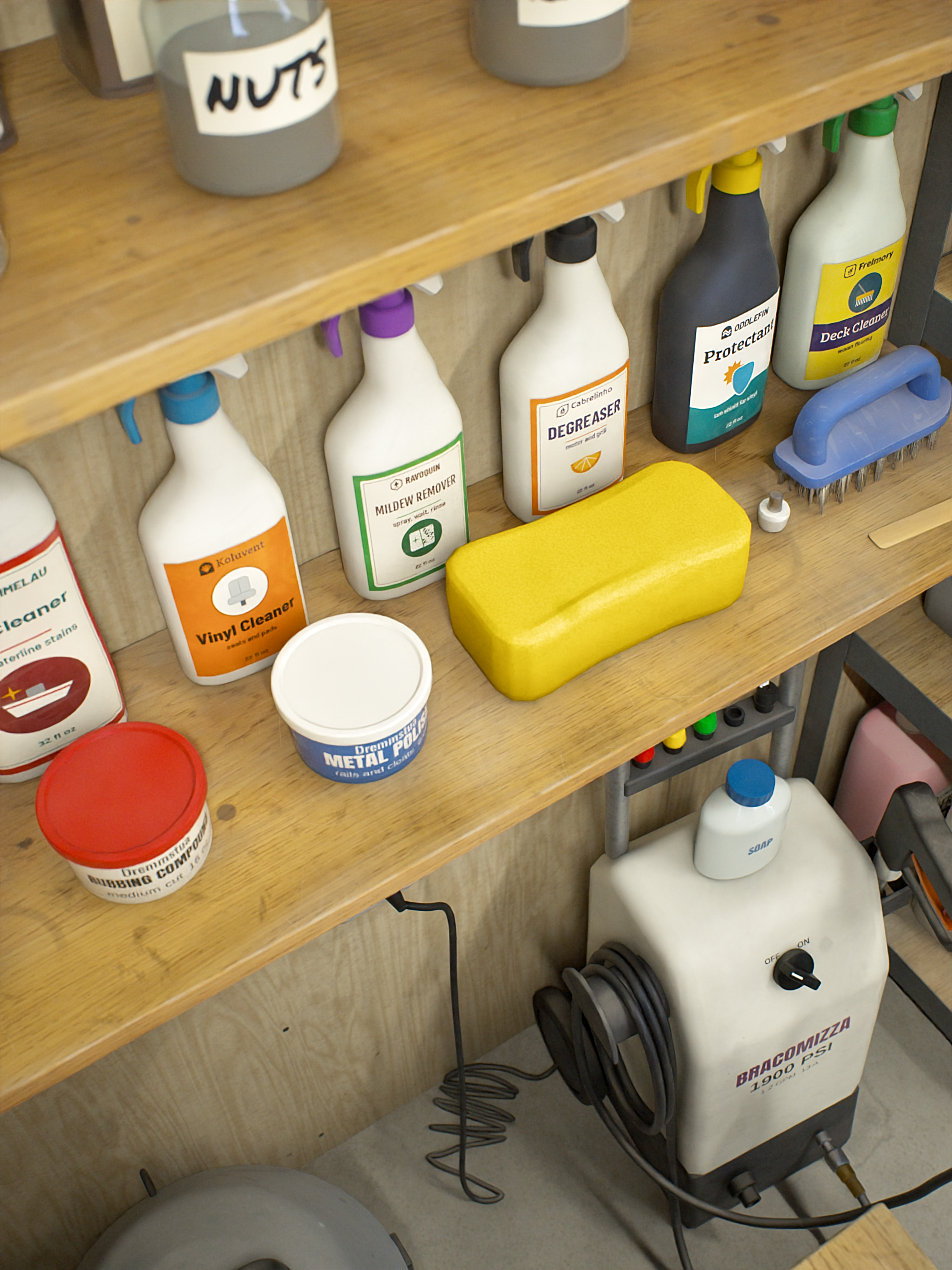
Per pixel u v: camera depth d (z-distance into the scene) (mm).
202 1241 1183
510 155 564
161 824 783
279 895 815
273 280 514
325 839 839
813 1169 1648
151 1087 1353
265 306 507
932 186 1097
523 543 906
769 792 1238
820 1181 1638
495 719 894
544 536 909
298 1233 1201
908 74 619
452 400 884
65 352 490
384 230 532
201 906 812
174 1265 1170
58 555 775
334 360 892
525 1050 1764
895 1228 742
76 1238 1471
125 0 582
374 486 881
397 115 590
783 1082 1437
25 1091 750
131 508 877
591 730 885
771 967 1316
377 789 862
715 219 930
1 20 643
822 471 981
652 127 575
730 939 1290
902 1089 1708
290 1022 1424
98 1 579
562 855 1522
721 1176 1528
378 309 810
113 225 543
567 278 871
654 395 1039
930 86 1041
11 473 749
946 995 1659
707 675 910
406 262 530
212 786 868
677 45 622
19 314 507
